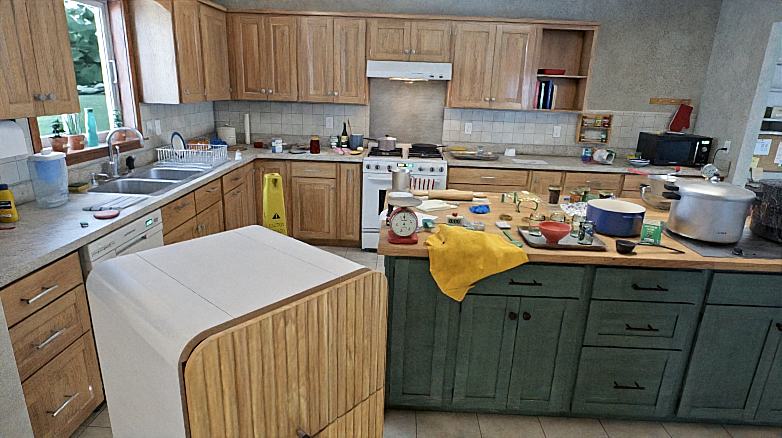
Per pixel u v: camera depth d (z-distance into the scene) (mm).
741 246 2033
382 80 4462
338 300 1061
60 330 1742
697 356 2017
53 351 1761
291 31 4060
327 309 1042
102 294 1066
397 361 2064
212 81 3792
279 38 4081
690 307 1948
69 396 1828
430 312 1996
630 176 4079
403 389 2116
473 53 4075
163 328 887
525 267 1914
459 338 2021
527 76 4119
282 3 4294
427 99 4504
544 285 1936
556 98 4472
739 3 3971
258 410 942
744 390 2071
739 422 2226
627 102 4473
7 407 1318
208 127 4487
